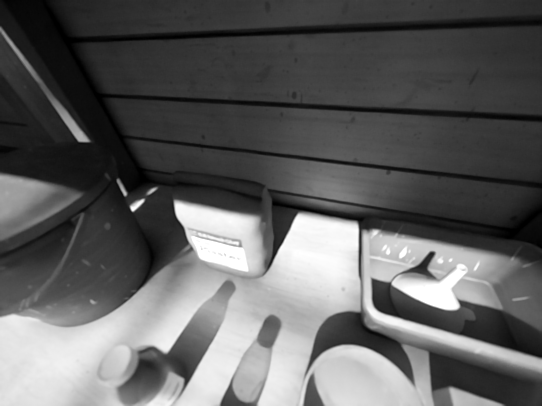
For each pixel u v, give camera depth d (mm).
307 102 412
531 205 409
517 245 350
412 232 397
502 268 381
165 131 574
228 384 315
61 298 315
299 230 533
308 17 329
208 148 567
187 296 419
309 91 398
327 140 450
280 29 353
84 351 356
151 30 414
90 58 497
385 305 385
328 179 513
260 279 438
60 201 264
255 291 420
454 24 290
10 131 819
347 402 283
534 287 332
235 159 562
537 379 279
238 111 469
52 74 461
